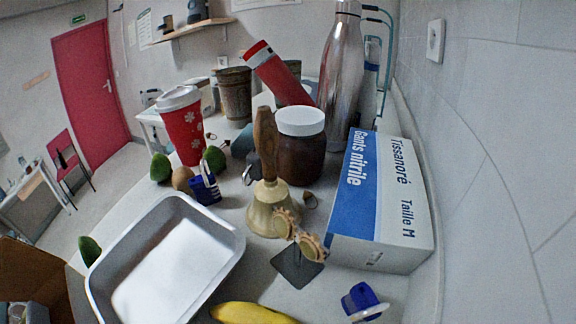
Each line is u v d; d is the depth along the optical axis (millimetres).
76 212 1177
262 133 181
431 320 88
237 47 986
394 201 199
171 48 1143
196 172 352
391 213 186
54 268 82
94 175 1716
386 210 190
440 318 84
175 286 175
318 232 250
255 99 662
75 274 114
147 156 2013
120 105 1977
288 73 398
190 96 287
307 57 889
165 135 1850
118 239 177
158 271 187
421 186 215
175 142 322
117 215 254
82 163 1518
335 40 265
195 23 789
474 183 114
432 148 243
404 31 494
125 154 2083
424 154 268
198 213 235
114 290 142
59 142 1040
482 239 81
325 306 170
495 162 84
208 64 1127
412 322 115
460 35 124
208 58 1098
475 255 82
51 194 977
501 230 61
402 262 169
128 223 245
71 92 1108
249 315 139
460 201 134
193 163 361
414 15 330
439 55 196
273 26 840
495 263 55
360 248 176
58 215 1050
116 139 2100
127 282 160
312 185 322
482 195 97
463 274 87
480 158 109
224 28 921
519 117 52
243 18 856
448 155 183
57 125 993
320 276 200
